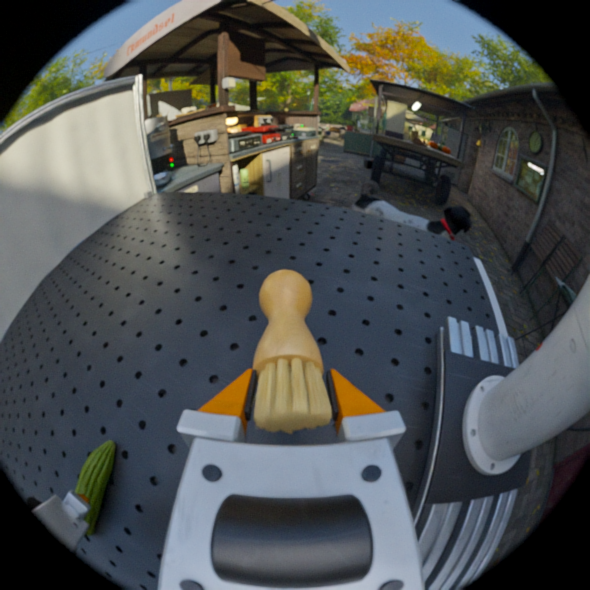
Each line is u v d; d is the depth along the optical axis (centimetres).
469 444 12.7
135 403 20.8
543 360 8.0
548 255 114.8
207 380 24.3
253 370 11.4
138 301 33.2
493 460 10.3
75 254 47.5
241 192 158.1
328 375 11.0
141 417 19.7
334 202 284.5
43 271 39.2
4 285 20.8
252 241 45.5
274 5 33.0
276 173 182.8
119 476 13.3
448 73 1019.7
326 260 40.9
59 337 25.7
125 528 8.0
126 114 46.3
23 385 15.2
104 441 16.0
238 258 41.3
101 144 44.4
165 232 50.8
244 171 154.2
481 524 5.5
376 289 35.6
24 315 27.8
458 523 7.6
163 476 15.1
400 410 21.5
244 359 26.6
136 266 40.5
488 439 11.4
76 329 27.6
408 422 20.3
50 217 36.5
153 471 15.2
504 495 6.9
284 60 171.3
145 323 29.9
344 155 601.7
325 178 374.0
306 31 67.8
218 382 24.2
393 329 29.8
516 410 9.2
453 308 32.5
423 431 19.2
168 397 22.2
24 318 27.1
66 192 39.8
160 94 121.4
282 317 13.5
